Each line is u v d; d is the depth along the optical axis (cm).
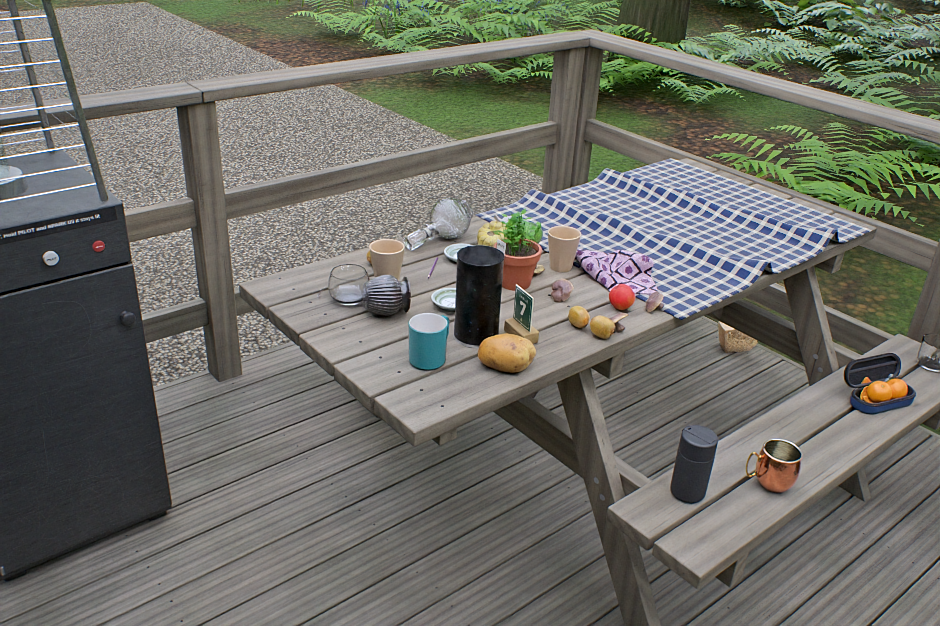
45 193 187.6
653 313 205.1
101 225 194.7
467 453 273.3
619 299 202.2
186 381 300.8
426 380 175.7
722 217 255.7
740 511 189.5
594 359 189.4
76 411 208.6
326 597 219.9
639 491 193.7
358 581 225.1
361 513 247.3
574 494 258.8
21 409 199.5
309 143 525.4
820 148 477.6
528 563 233.6
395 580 226.0
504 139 344.4
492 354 176.6
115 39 734.9
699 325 352.4
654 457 276.0
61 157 218.4
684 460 186.1
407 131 555.2
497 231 208.9
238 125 549.0
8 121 222.8
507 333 193.6
